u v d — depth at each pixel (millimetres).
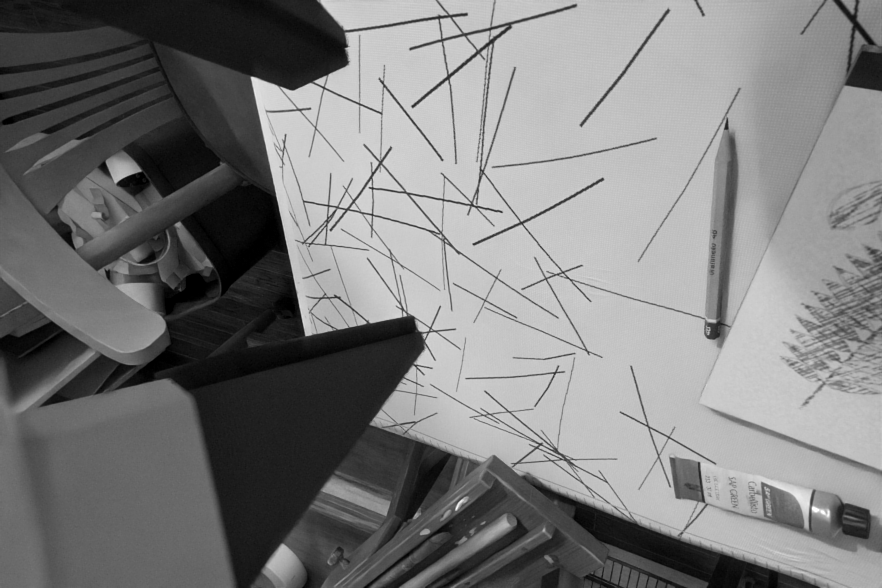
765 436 425
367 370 63
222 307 1961
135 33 60
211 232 1058
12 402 1799
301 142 464
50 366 1892
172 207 872
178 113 908
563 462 519
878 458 387
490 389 513
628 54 340
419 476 1270
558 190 397
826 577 464
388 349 67
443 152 418
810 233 337
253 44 67
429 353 522
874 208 320
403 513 1141
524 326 464
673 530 504
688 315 403
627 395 456
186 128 1083
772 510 439
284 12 67
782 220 340
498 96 382
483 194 421
